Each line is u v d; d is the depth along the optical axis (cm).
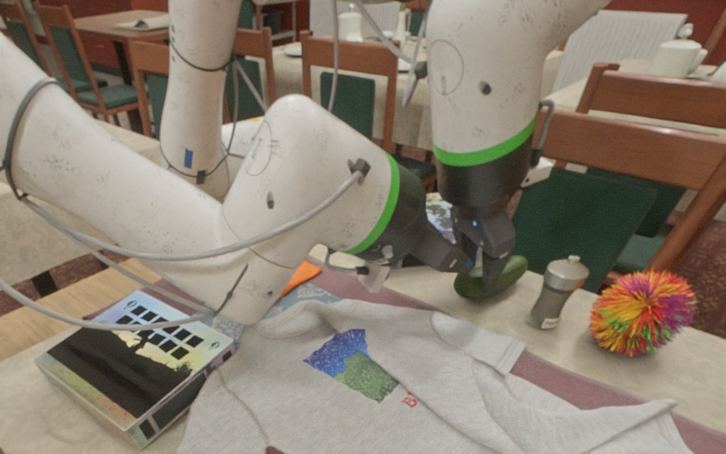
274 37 369.2
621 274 125.7
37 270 113.8
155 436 49.6
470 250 61.2
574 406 50.7
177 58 65.9
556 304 57.3
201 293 46.9
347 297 67.1
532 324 61.3
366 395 52.4
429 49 38.6
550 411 45.3
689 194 122.6
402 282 69.6
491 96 38.5
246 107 179.1
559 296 56.1
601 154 78.7
